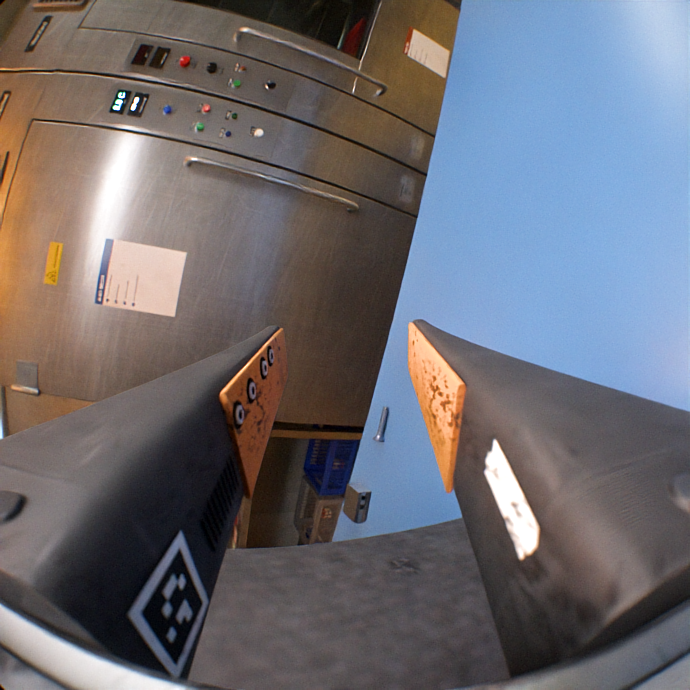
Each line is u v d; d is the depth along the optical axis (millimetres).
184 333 961
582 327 332
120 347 881
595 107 307
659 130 234
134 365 910
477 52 509
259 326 1059
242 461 56
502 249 450
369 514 636
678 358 229
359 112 1038
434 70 1116
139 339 903
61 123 657
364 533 638
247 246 990
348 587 171
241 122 886
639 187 268
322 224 1077
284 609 144
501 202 456
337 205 1084
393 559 207
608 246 307
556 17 333
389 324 1265
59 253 742
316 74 941
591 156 321
